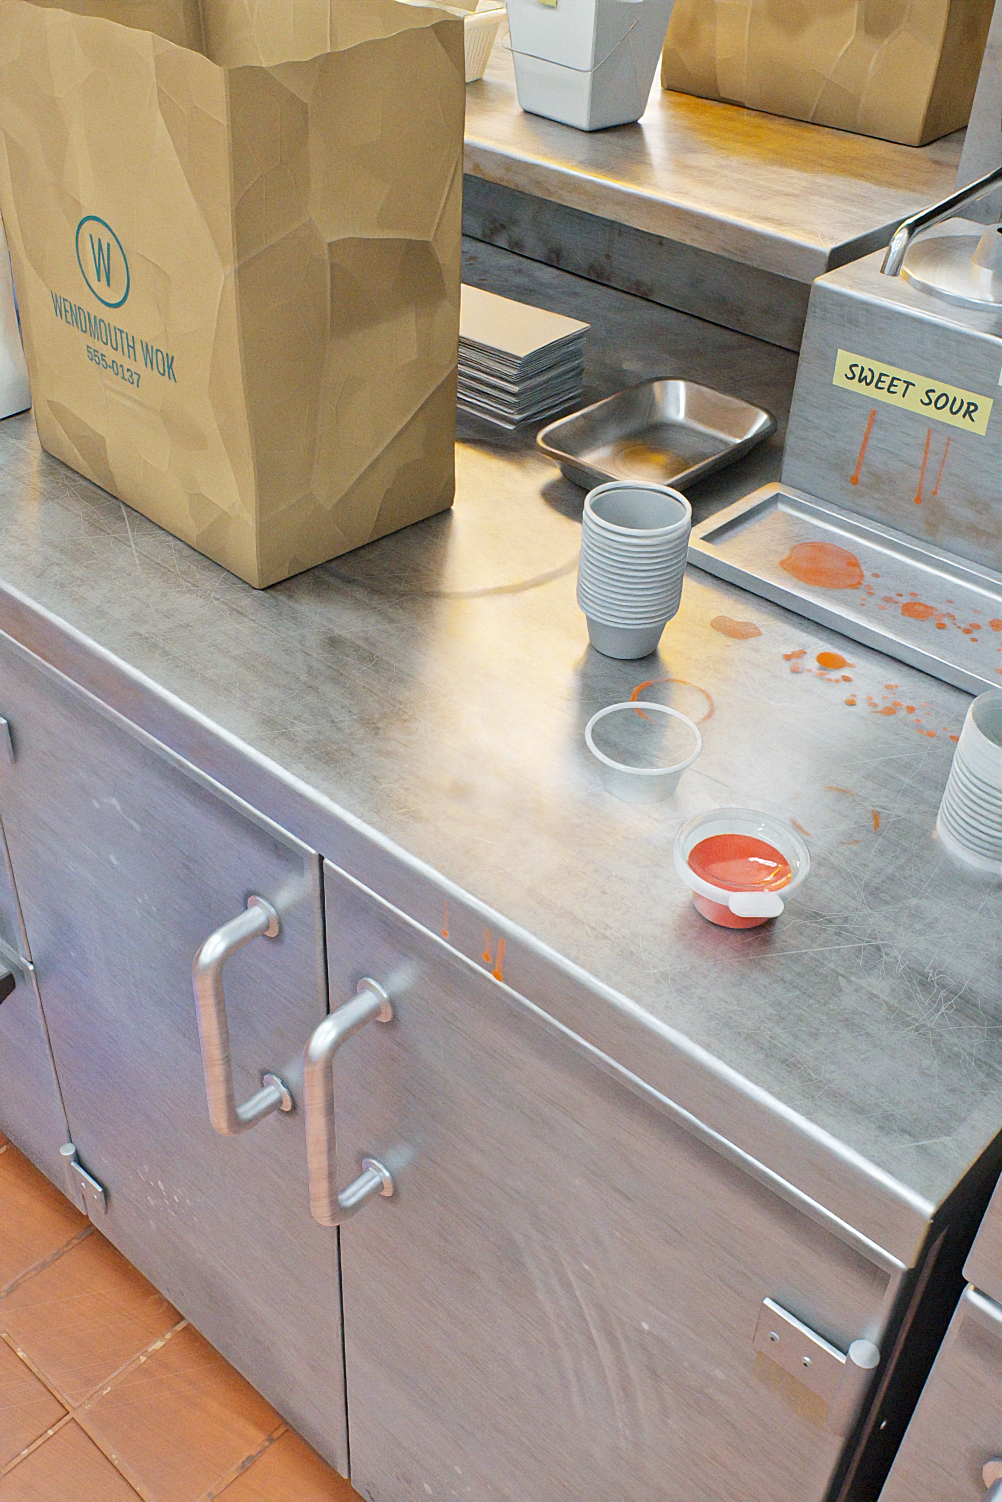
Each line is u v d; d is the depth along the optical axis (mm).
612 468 1073
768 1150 635
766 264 1062
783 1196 646
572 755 804
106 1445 1399
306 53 934
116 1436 1406
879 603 932
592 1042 691
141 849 947
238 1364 1283
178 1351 1476
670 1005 664
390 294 891
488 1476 1009
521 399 1107
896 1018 662
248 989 929
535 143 1193
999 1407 535
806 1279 658
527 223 1400
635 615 847
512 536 991
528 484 1051
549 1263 815
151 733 865
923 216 842
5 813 1089
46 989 1197
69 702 927
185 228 815
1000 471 919
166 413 905
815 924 707
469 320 1133
